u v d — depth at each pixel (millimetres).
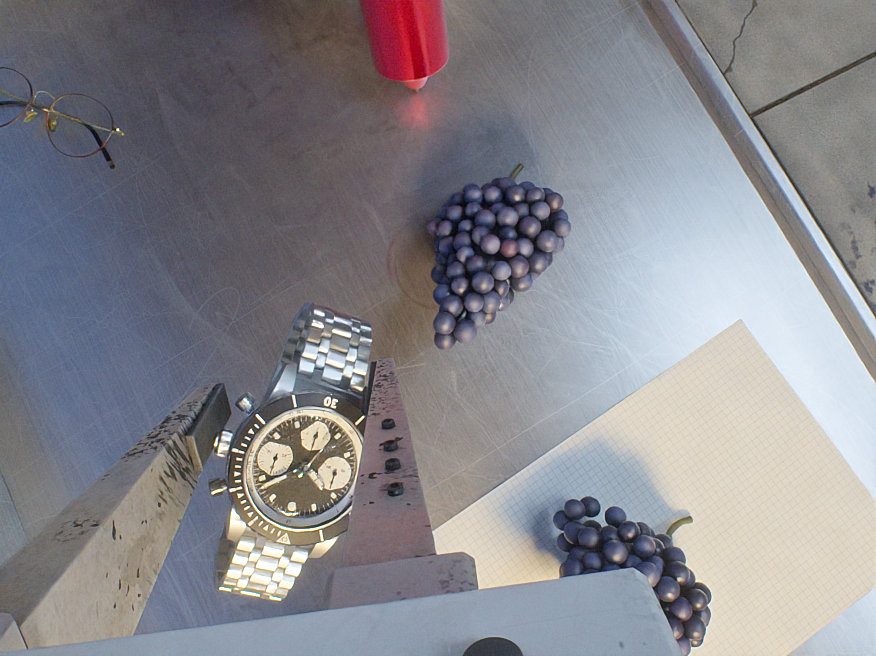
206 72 576
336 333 201
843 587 503
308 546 195
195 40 581
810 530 510
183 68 577
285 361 224
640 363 533
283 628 78
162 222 554
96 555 125
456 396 529
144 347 536
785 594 503
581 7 586
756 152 546
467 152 563
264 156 563
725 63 1534
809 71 1531
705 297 542
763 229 552
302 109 570
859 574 505
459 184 559
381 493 126
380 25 495
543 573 506
